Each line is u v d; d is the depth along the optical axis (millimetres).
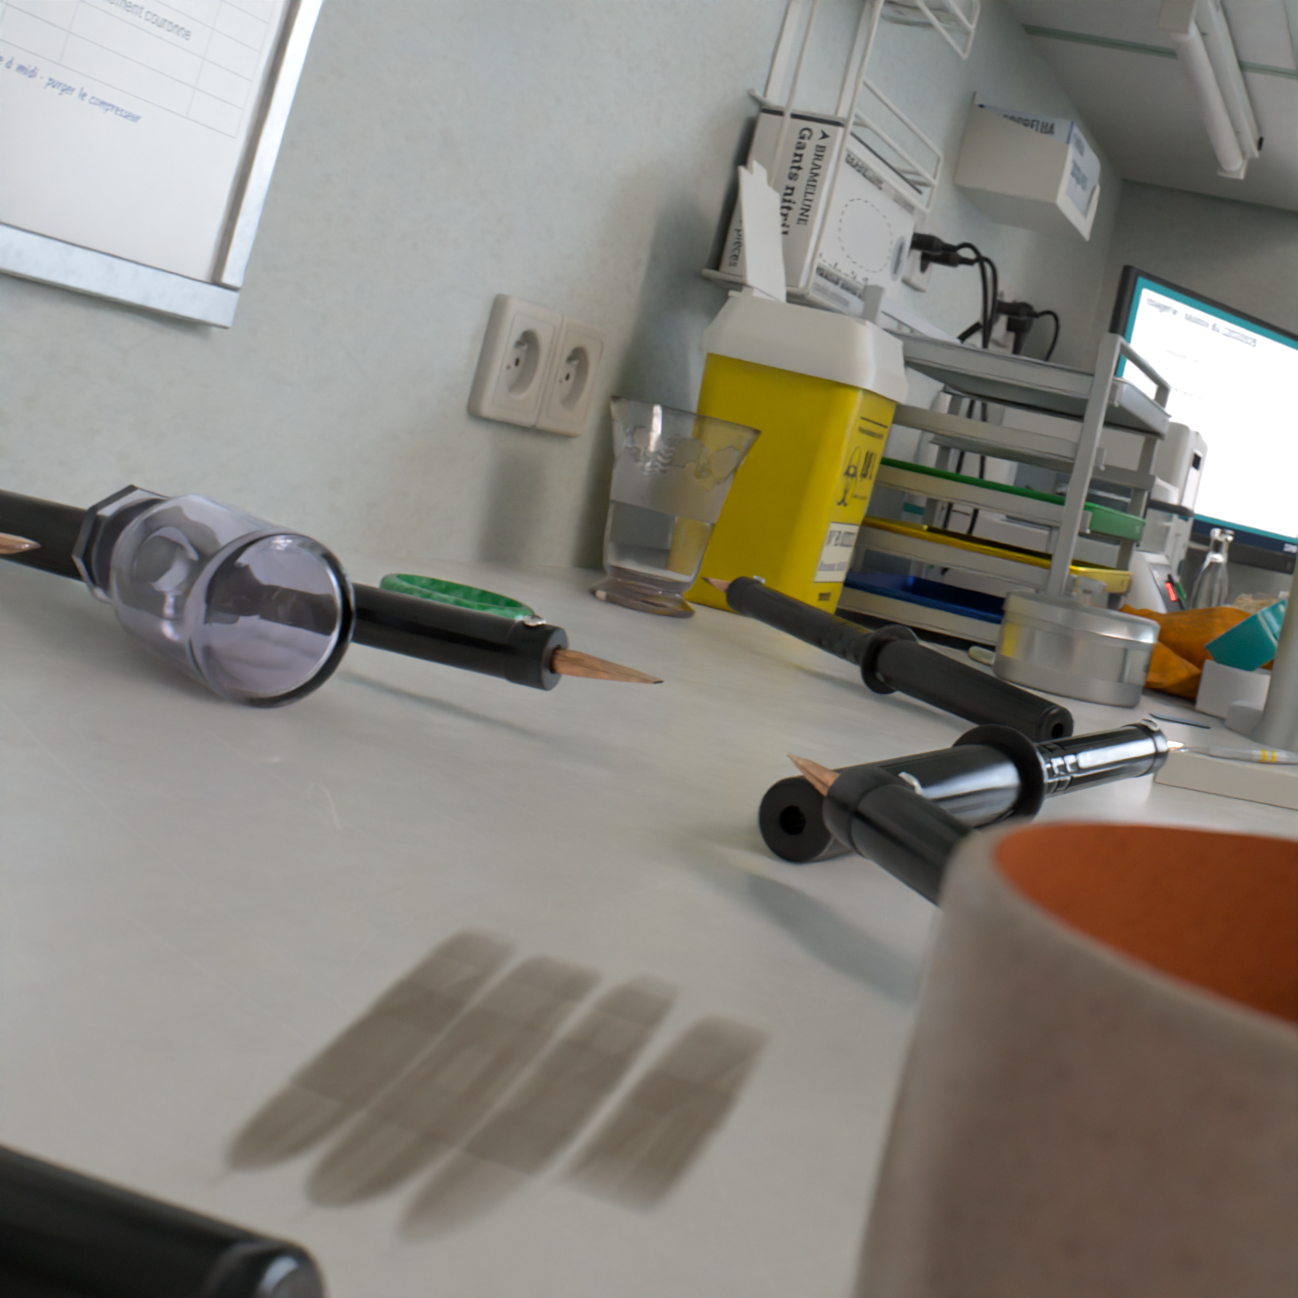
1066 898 135
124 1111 211
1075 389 1291
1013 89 2086
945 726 827
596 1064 275
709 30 1256
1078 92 2321
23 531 580
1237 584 2689
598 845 430
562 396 1140
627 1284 202
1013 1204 90
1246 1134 81
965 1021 99
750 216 1218
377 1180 211
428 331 972
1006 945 97
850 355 1156
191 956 274
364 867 356
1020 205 1952
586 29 1083
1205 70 1871
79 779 358
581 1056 277
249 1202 196
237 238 778
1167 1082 85
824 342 1160
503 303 1034
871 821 411
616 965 334
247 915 303
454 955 313
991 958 98
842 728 742
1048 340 2526
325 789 412
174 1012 249
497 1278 195
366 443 930
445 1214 208
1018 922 98
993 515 1758
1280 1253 79
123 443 741
